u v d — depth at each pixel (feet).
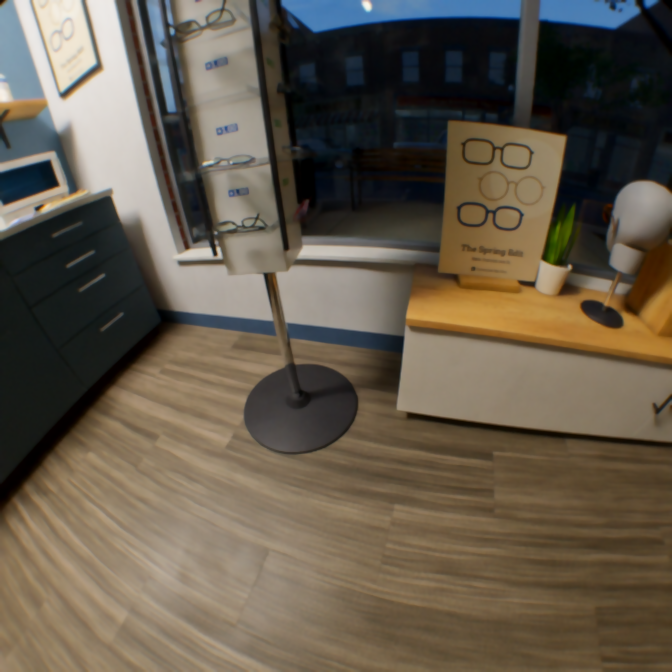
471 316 2.336
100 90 2.697
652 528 1.704
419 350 2.600
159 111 3.066
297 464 2.991
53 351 3.060
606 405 2.234
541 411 2.574
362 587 1.948
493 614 1.594
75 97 2.808
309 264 3.832
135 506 2.541
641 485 2.072
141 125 3.002
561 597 1.546
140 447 3.190
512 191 2.138
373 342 4.340
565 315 2.258
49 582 1.717
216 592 1.913
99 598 1.710
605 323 2.063
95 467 2.908
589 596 1.475
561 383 2.286
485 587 1.785
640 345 1.815
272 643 1.593
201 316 5.197
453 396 2.829
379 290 3.766
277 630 1.679
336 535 2.347
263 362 4.388
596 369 2.055
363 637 1.614
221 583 1.983
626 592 1.388
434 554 2.102
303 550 2.246
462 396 2.790
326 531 2.384
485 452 2.854
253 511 2.567
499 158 1.989
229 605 1.830
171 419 3.565
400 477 2.769
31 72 2.465
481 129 1.874
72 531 2.199
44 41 2.171
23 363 2.629
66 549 2.026
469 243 2.569
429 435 3.136
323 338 4.598
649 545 1.601
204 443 3.249
